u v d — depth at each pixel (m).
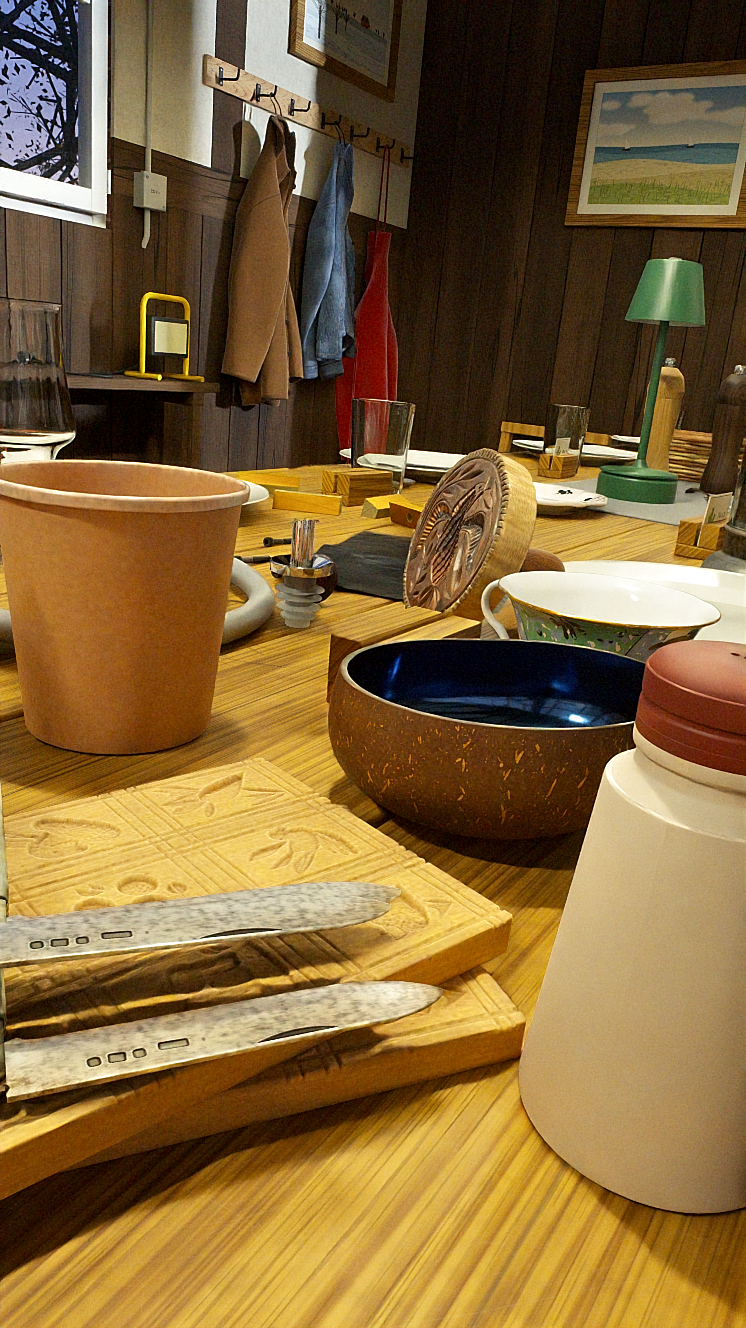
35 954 0.185
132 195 2.776
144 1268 0.172
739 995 0.182
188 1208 0.185
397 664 0.395
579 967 0.199
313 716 0.440
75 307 2.706
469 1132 0.209
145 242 2.845
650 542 1.013
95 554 0.344
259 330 3.152
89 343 2.777
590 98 3.463
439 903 0.258
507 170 3.707
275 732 0.417
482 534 0.546
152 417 2.951
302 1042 0.211
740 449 1.624
